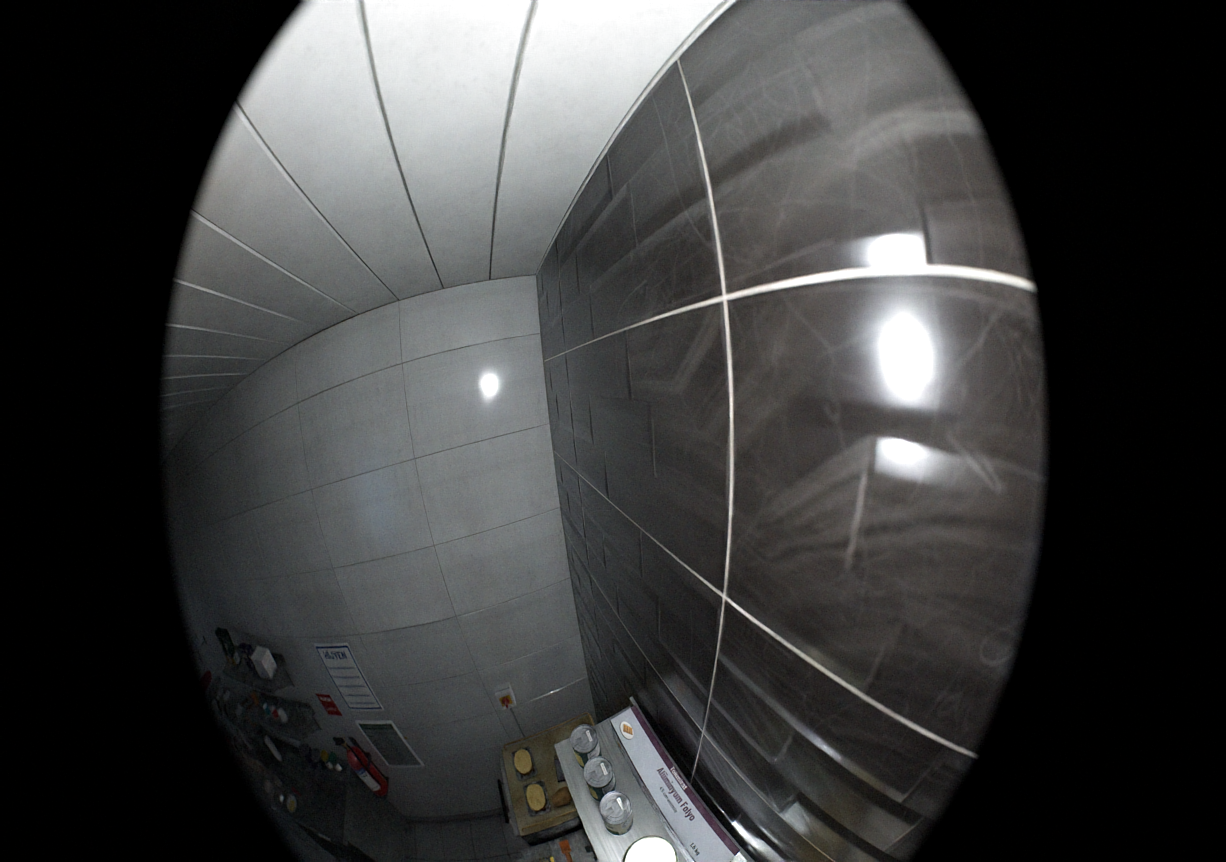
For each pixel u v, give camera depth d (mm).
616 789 458
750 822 229
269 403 487
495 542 1068
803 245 162
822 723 156
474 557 1031
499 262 821
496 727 1131
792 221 165
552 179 472
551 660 1246
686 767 445
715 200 238
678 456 381
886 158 65
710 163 225
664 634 481
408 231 452
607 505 668
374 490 810
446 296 879
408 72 129
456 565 996
